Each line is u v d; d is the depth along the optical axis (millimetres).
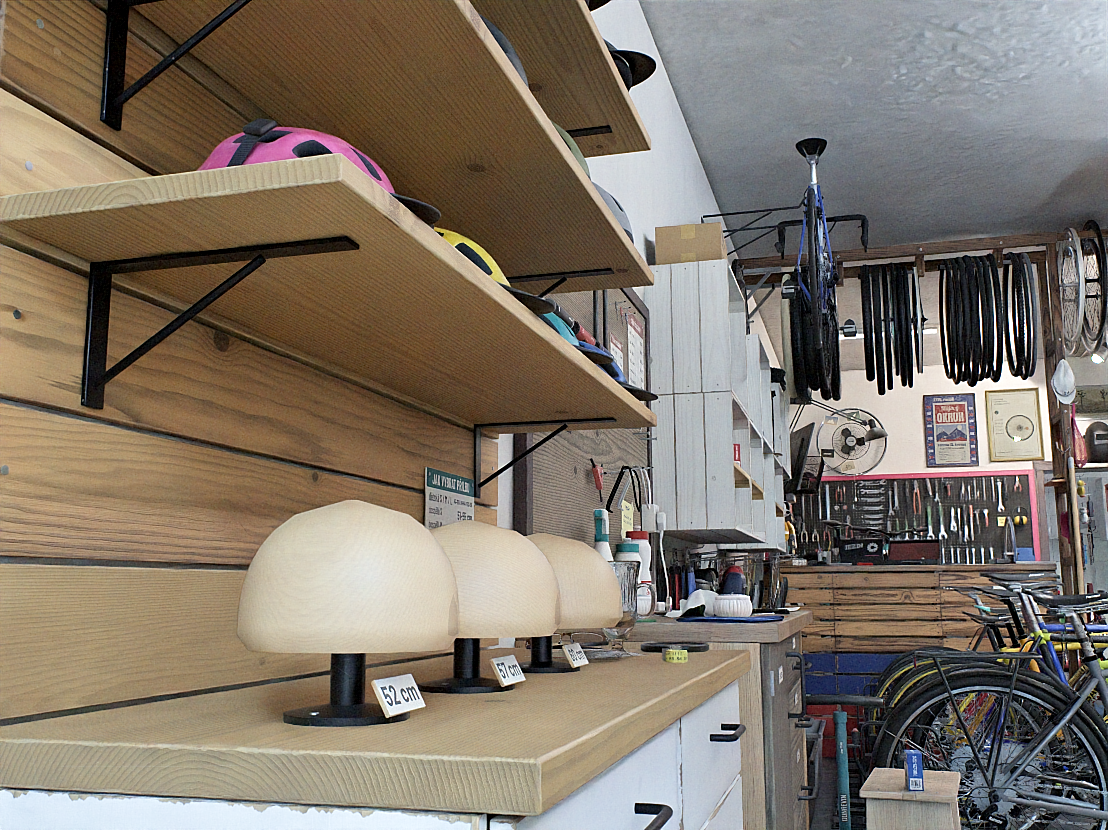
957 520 9531
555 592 1096
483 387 1530
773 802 1905
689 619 2061
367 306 1093
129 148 1003
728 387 3430
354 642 794
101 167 965
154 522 1015
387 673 1330
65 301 914
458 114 1245
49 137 904
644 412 1798
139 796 720
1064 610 3246
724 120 4680
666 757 1143
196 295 1050
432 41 1079
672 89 4382
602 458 2772
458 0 1013
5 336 847
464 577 1053
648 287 3555
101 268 944
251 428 1184
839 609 6264
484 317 1139
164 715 885
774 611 2696
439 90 1185
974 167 5217
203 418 1098
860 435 9895
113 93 976
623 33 3440
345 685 846
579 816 799
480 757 658
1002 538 9406
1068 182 5410
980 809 3246
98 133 962
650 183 3782
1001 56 4127
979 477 9535
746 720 1937
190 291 1036
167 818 708
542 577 1083
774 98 4469
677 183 4388
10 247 881
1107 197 5621
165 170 1055
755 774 1918
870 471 9822
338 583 801
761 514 4390
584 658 1380
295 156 885
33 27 891
